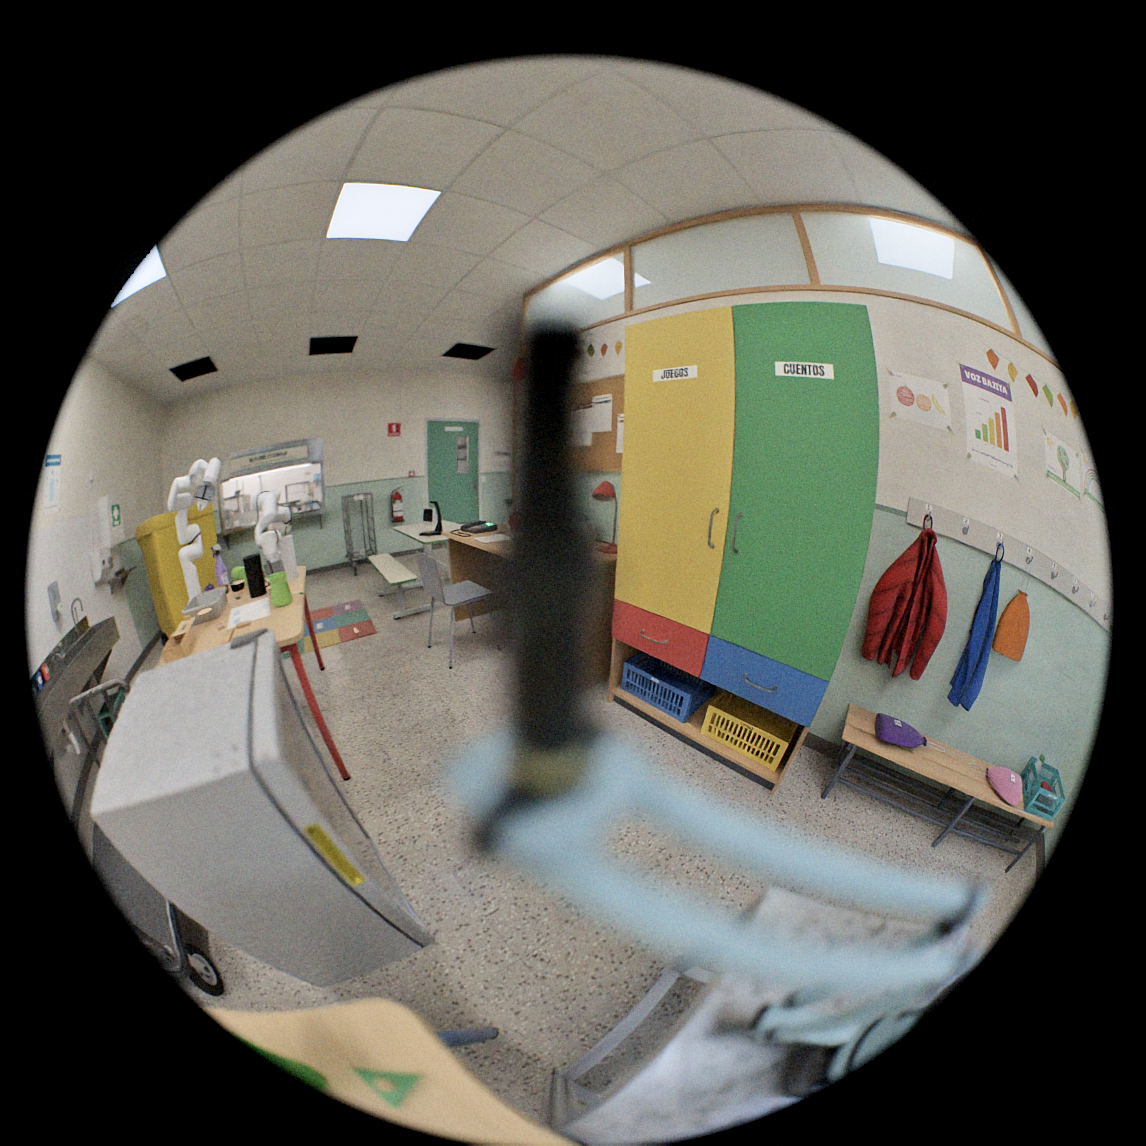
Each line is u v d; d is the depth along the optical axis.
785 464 0.866
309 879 0.317
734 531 1.024
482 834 0.086
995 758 0.475
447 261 1.493
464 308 2.328
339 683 1.773
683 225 1.036
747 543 1.040
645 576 1.411
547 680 0.084
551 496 0.068
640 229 1.180
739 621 1.124
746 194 0.605
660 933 0.065
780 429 0.841
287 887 0.282
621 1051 0.281
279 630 0.887
